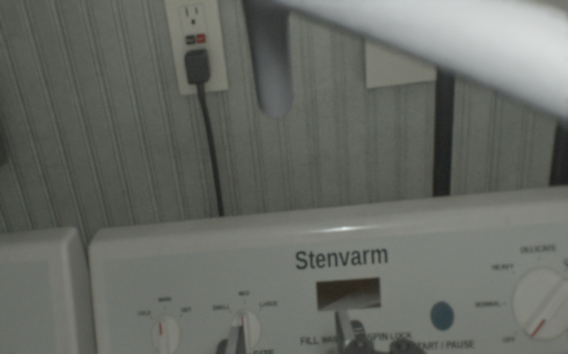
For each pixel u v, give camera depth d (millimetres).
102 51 672
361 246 574
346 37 641
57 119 713
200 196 739
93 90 693
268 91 69
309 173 712
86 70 684
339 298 582
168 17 643
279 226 589
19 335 642
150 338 613
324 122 683
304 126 688
